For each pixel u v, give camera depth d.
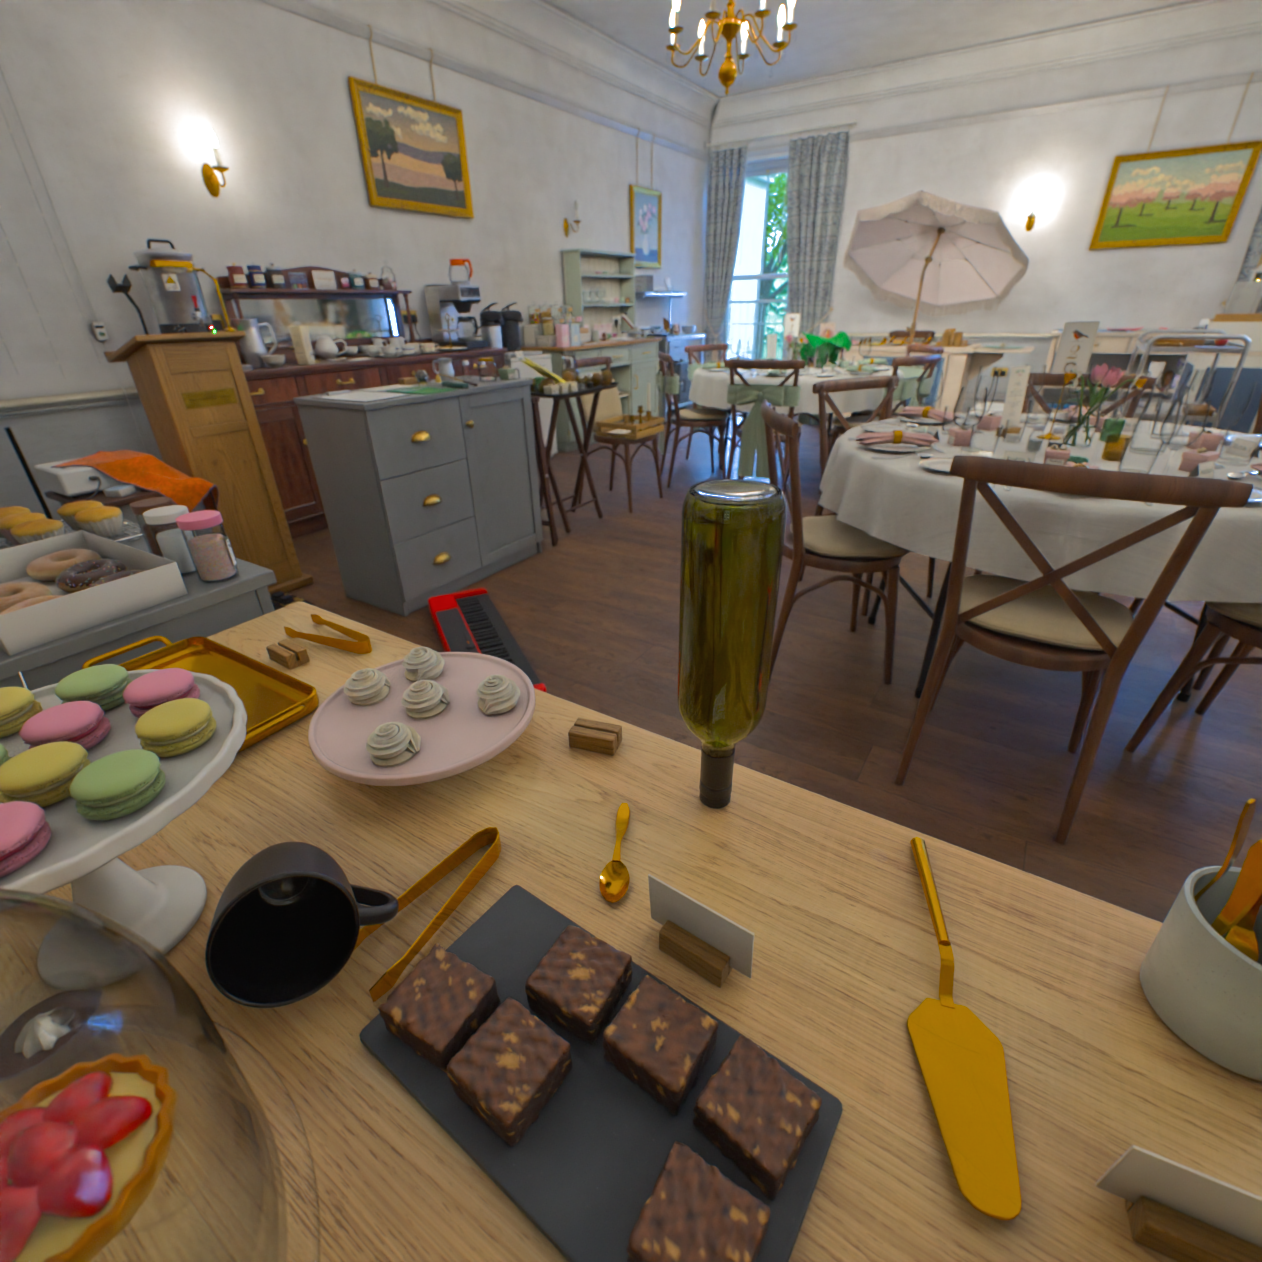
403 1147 0.339
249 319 3.240
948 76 5.820
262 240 3.572
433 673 0.685
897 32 5.239
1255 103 4.942
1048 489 1.202
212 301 3.438
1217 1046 0.360
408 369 3.964
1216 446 1.824
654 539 3.496
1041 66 5.485
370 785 0.598
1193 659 1.617
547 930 0.445
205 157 3.256
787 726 1.929
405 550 2.565
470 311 4.455
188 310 3.078
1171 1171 0.282
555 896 0.481
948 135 6.018
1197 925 0.359
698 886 0.487
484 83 4.530
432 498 2.595
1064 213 5.796
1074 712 1.965
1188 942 0.365
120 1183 0.226
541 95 4.956
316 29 3.542
